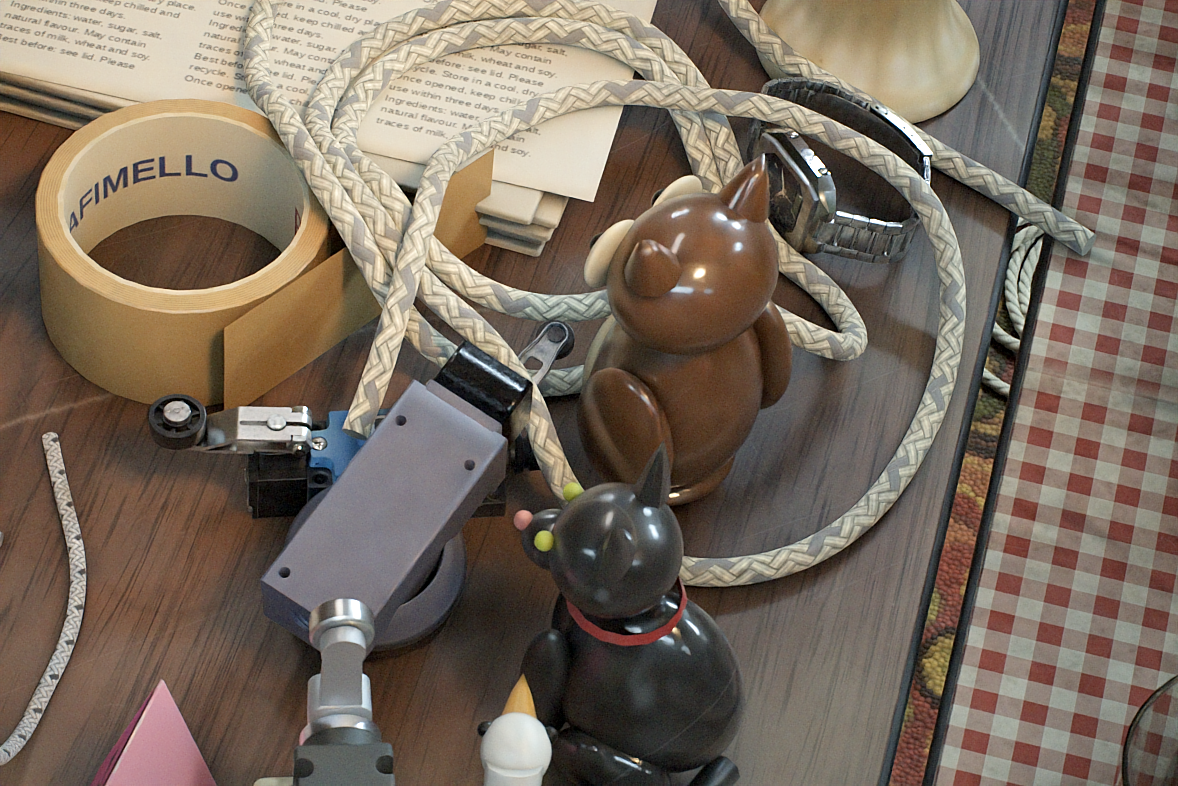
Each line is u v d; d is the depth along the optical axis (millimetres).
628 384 1079
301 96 1204
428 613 1063
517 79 1219
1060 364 1188
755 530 1131
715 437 1100
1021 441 1165
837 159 1242
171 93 1200
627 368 1088
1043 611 1120
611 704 1028
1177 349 1197
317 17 1230
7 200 1196
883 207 1229
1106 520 1146
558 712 1049
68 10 1222
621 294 1059
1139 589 1129
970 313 1200
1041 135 2310
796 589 1117
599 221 1213
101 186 1169
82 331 1130
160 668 1077
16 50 1208
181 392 1137
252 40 1207
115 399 1144
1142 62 1287
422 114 1204
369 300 1164
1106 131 1262
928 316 1197
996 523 1141
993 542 1136
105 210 1179
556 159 1195
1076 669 1106
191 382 1134
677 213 1062
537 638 1032
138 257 1185
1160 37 1297
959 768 1078
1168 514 1150
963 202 1234
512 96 1213
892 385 1176
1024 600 1122
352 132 1177
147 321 1112
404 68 1210
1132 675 1106
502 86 1216
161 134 1167
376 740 962
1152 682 1105
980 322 1198
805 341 1137
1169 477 1160
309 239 1132
